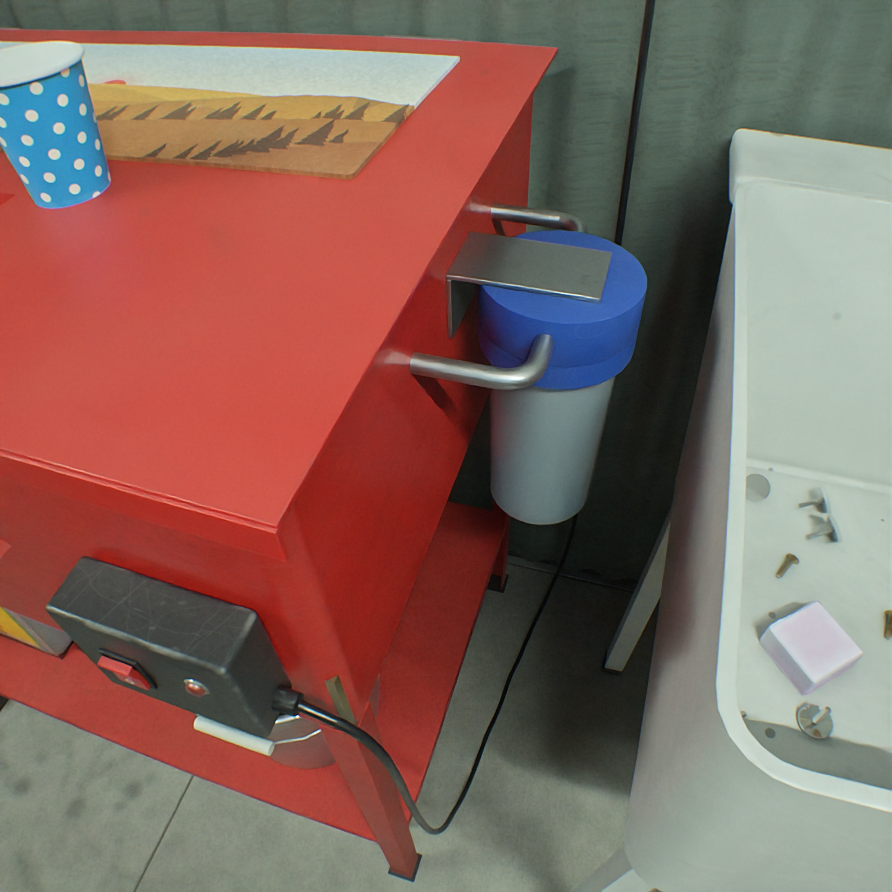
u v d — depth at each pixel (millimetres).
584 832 978
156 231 413
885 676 570
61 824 998
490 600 1258
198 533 280
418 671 960
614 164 724
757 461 741
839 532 649
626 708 1107
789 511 698
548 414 1003
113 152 491
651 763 437
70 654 985
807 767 523
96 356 331
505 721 1102
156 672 379
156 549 356
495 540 1108
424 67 584
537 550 1261
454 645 986
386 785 633
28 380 321
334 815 828
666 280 803
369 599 454
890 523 681
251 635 361
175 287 369
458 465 647
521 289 461
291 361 322
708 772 286
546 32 648
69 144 416
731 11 580
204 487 272
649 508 1100
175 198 441
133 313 355
